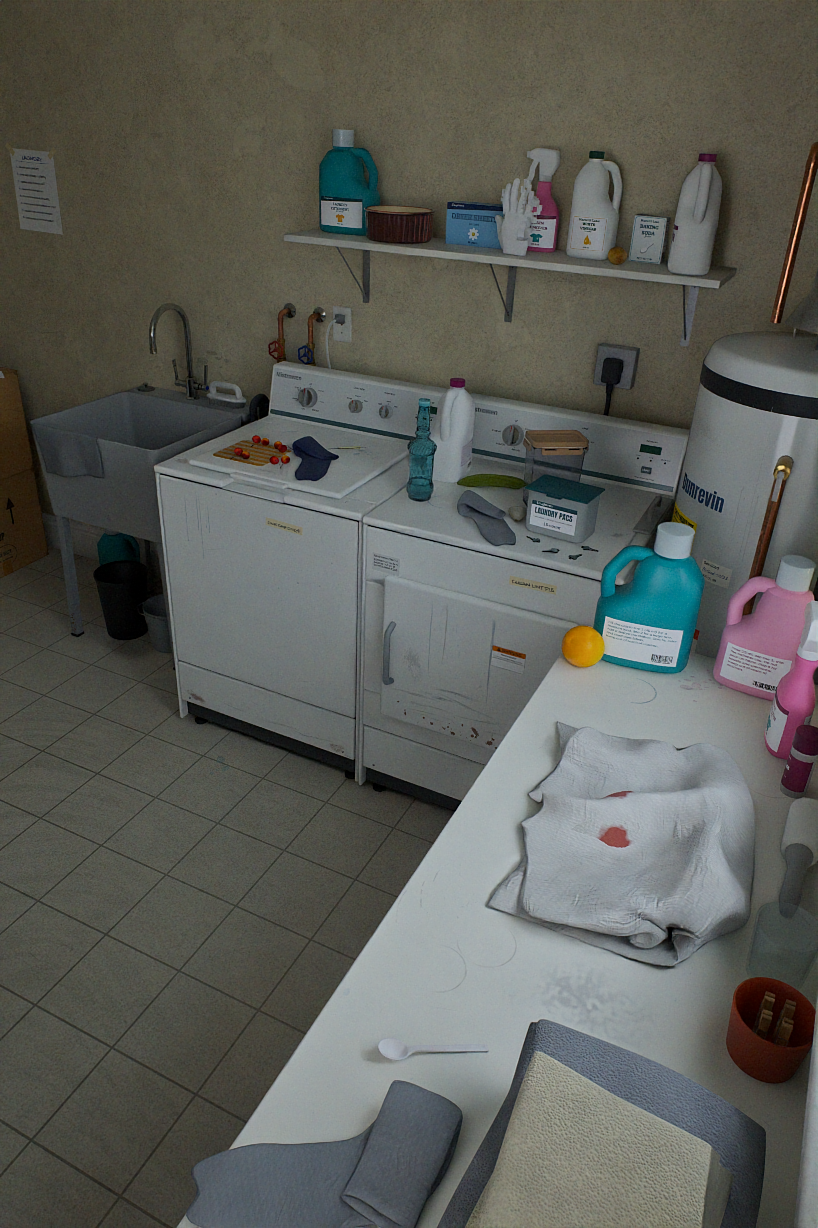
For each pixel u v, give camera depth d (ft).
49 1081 6.213
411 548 7.439
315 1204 2.801
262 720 9.233
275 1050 6.485
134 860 8.058
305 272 9.811
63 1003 6.754
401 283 9.366
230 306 10.432
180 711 9.772
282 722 9.109
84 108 10.177
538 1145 2.464
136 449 9.378
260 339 10.441
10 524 12.603
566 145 8.095
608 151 7.963
